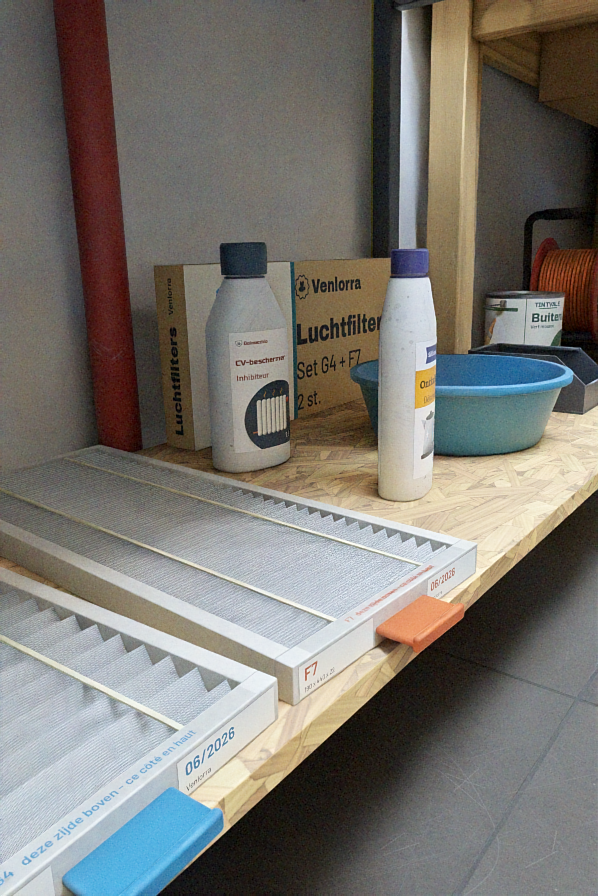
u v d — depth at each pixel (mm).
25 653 357
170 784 276
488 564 492
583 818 527
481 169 1574
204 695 319
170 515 544
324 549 476
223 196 961
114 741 299
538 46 1515
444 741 613
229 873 487
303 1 1028
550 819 527
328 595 421
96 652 361
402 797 551
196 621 380
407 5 1099
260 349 691
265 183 1023
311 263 923
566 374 762
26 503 583
